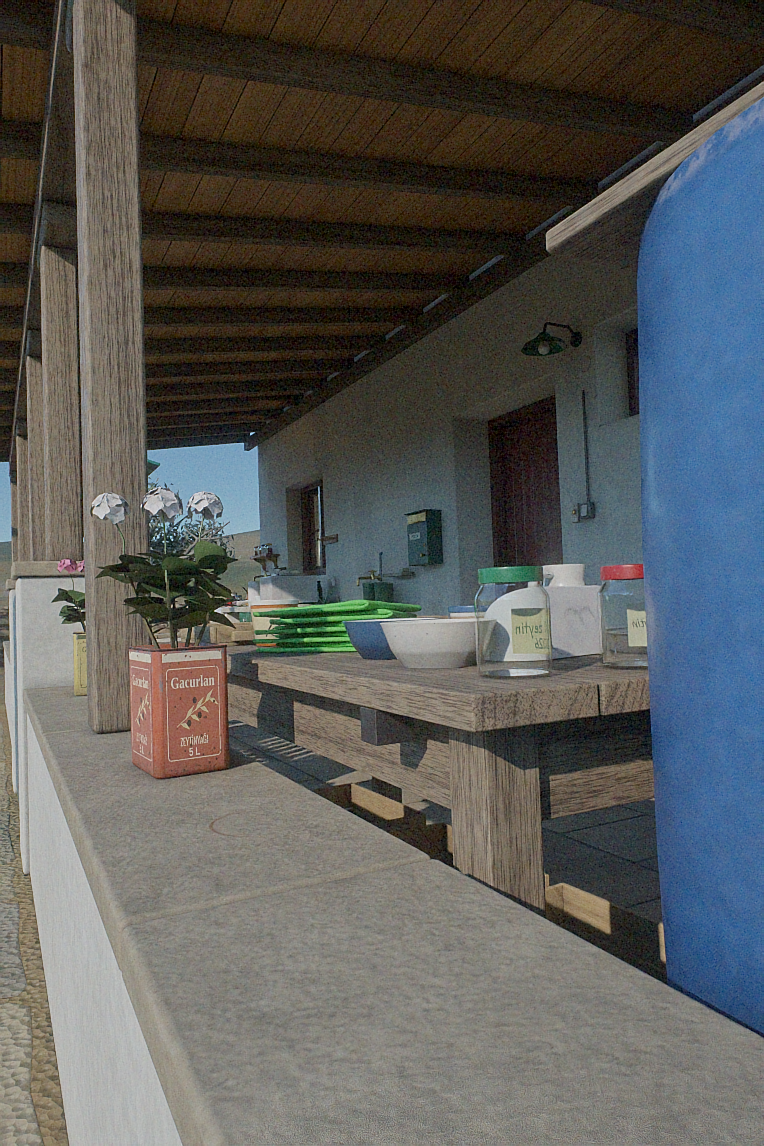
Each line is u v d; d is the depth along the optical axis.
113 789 1.056
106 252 1.585
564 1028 0.431
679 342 0.522
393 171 3.247
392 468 5.812
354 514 6.431
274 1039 0.431
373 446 6.094
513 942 0.542
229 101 2.660
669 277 0.536
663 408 0.545
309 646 1.433
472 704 0.679
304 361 6.148
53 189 2.567
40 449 3.928
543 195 3.622
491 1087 0.382
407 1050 0.416
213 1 2.189
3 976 1.835
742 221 0.466
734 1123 0.350
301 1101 0.376
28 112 2.542
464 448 5.076
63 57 1.961
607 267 3.764
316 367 6.194
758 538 0.454
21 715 2.557
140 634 1.578
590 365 3.879
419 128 3.031
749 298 0.461
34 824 2.176
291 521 7.945
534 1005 0.457
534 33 2.566
